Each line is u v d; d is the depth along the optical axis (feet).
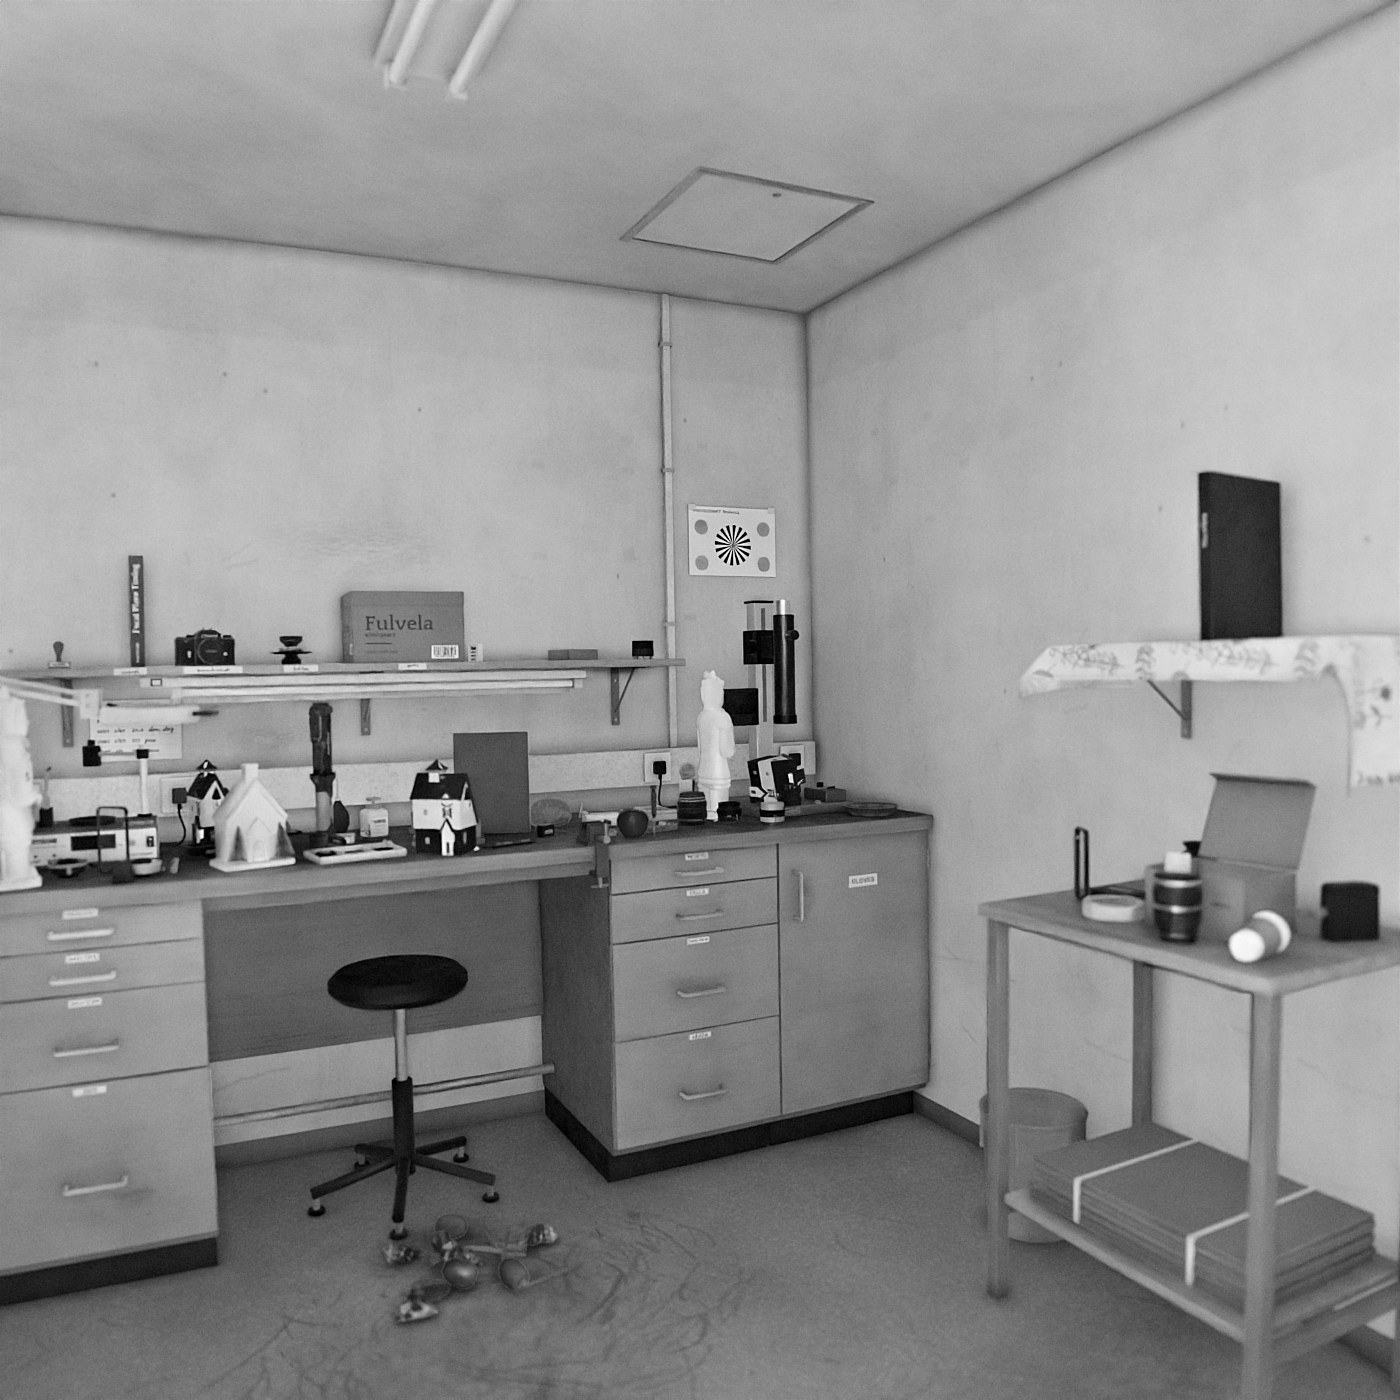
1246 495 6.570
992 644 9.301
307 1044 9.484
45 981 7.078
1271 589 6.732
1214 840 6.715
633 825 8.978
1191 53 6.618
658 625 11.089
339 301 9.721
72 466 8.826
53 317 8.744
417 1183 9.077
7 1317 7.029
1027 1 6.095
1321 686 6.629
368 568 9.865
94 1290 7.391
